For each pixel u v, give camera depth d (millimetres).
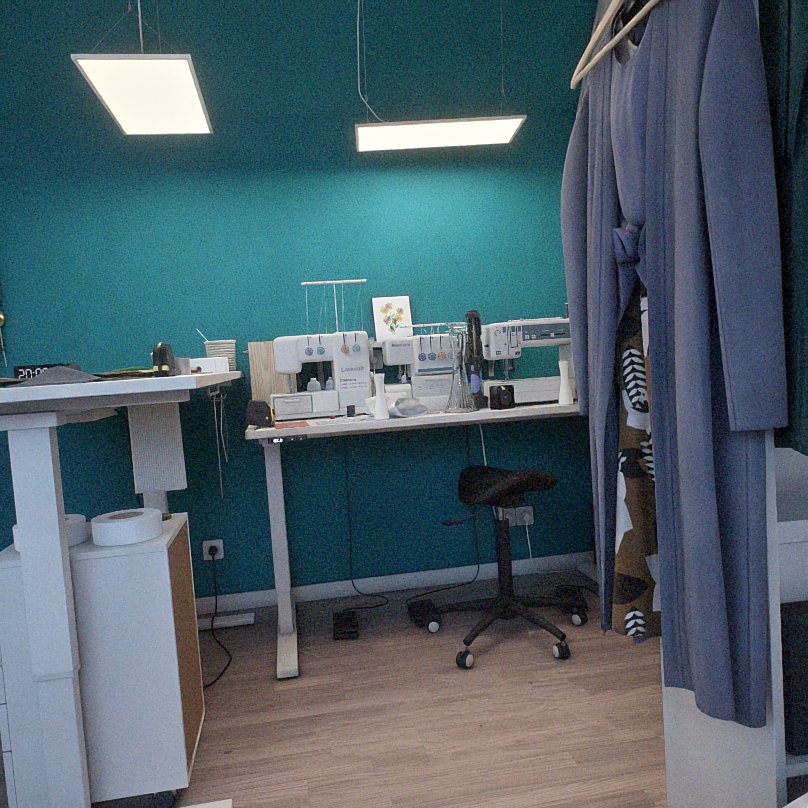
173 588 1670
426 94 3005
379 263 3059
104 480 2913
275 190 2970
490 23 2871
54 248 2837
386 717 2026
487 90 3040
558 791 1634
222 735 1989
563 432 3240
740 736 1087
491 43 2920
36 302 2835
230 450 2993
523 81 3042
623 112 1101
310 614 2905
